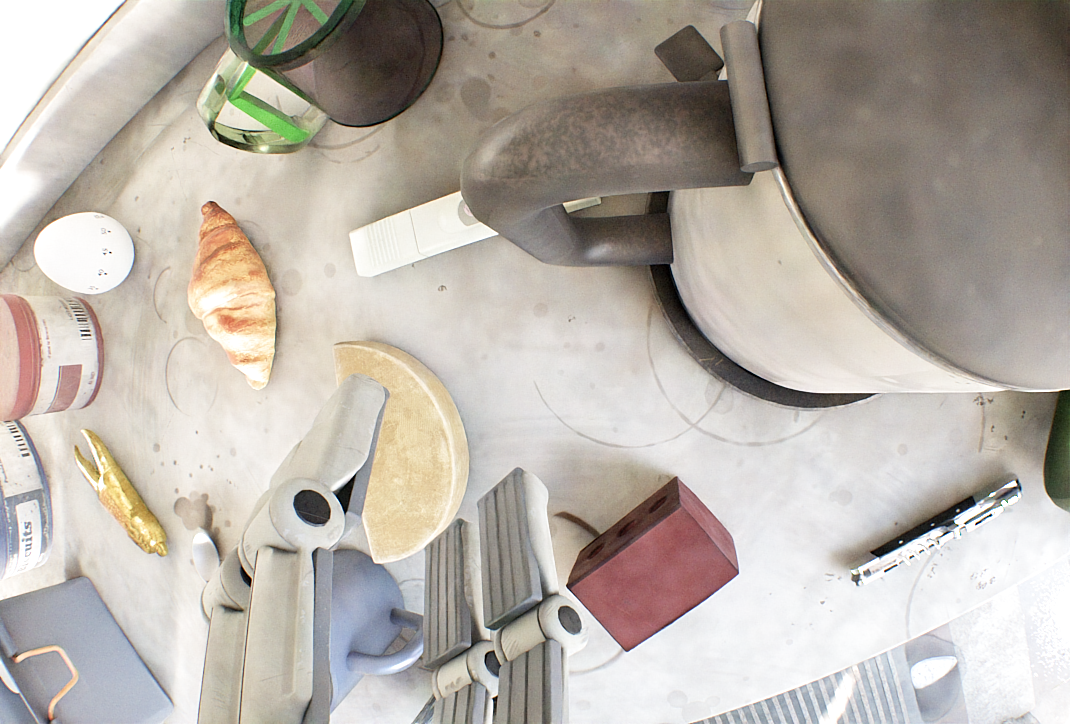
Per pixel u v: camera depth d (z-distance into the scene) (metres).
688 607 0.266
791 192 0.096
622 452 0.320
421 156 0.335
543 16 0.312
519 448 0.333
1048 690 1.014
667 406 0.313
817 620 0.300
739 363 0.255
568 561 0.331
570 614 0.136
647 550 0.268
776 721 1.178
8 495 0.401
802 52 0.087
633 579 0.271
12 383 0.333
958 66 0.077
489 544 0.159
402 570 0.356
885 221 0.085
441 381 0.341
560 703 0.114
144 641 0.429
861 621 0.294
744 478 0.306
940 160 0.080
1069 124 0.072
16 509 0.408
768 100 0.092
